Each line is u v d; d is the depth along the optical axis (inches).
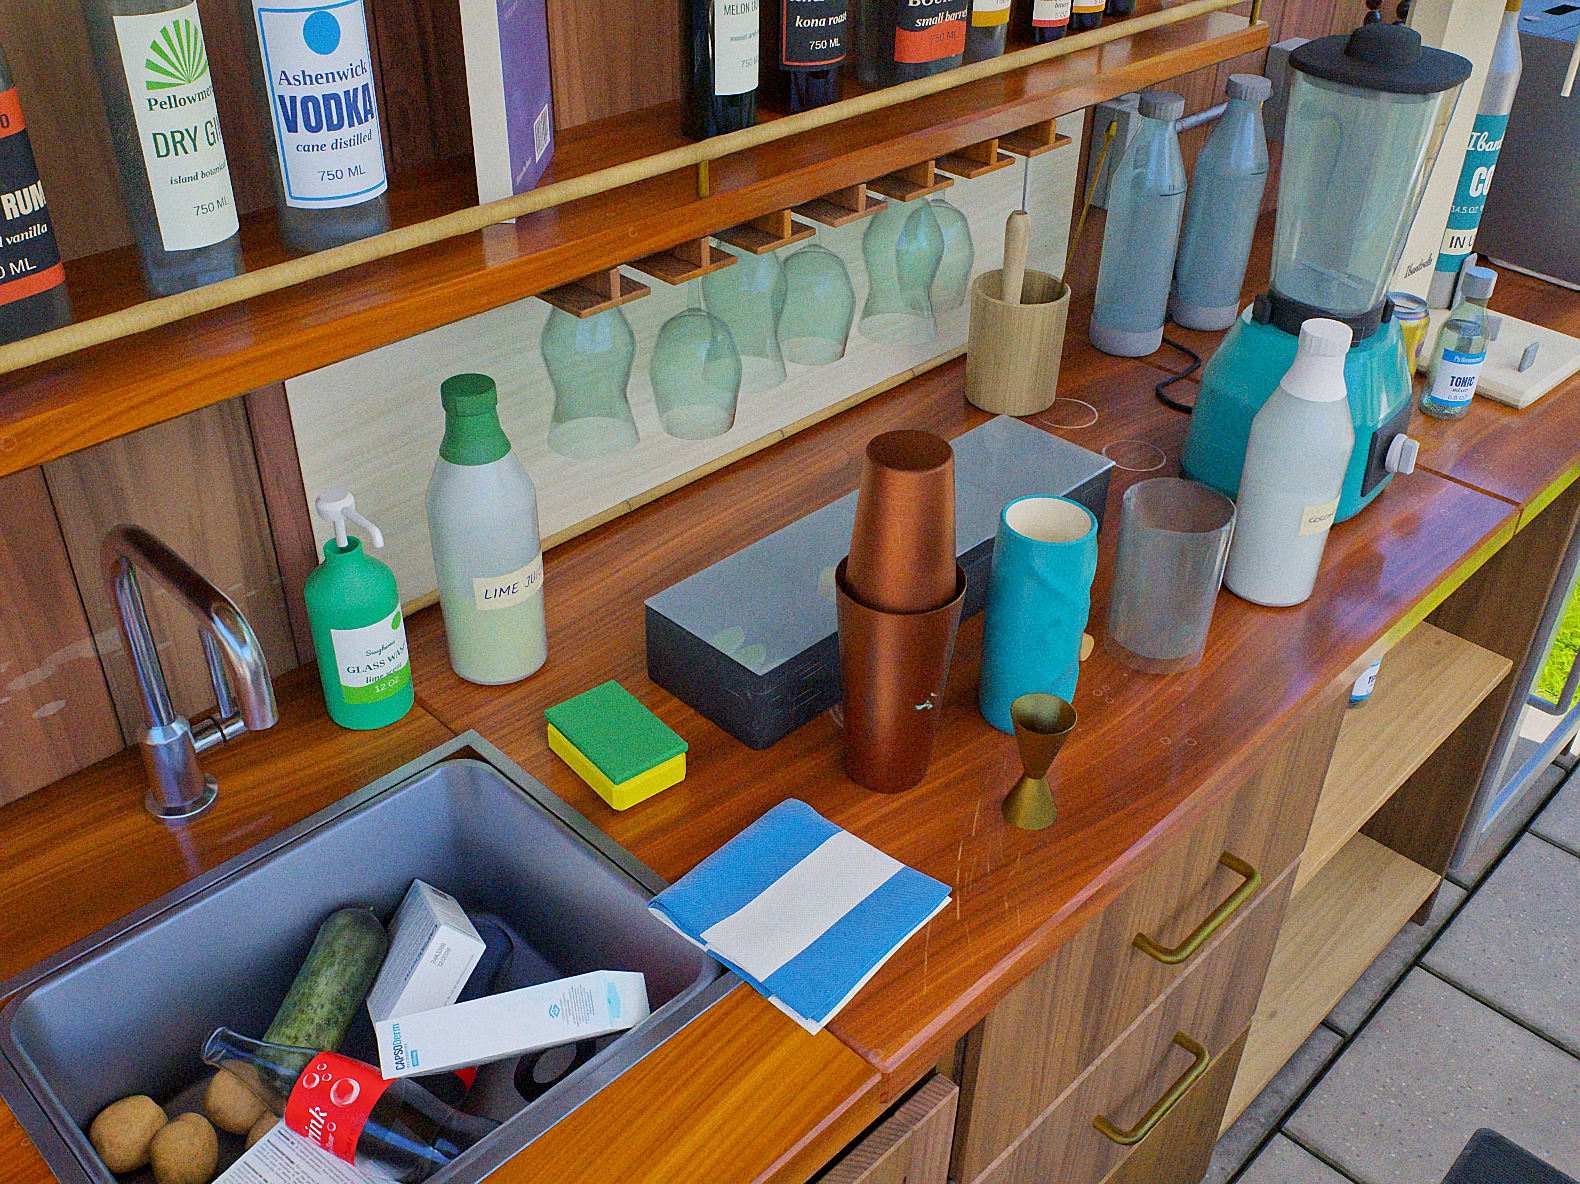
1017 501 43.65
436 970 39.39
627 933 41.24
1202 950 52.05
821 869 40.66
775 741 45.17
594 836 41.73
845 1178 38.03
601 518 54.94
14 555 39.68
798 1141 33.82
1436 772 82.58
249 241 38.54
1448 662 76.33
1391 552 54.93
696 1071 35.36
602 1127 34.03
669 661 46.38
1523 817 95.51
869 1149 38.75
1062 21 55.74
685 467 57.61
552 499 53.15
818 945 38.40
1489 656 76.82
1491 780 81.49
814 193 44.61
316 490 45.67
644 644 49.38
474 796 44.78
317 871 42.01
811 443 60.96
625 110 48.43
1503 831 94.40
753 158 44.66
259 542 45.16
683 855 41.32
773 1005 37.04
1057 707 41.69
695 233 41.74
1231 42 58.50
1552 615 75.18
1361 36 49.46
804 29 46.49
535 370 50.05
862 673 40.91
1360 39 49.49
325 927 42.18
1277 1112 76.73
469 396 42.32
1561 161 73.78
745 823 42.42
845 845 41.37
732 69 44.31
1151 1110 51.41
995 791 43.73
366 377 45.28
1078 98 52.50
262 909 41.09
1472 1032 81.17
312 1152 36.52
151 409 32.12
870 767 42.98
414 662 48.33
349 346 35.10
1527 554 73.78
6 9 34.04
